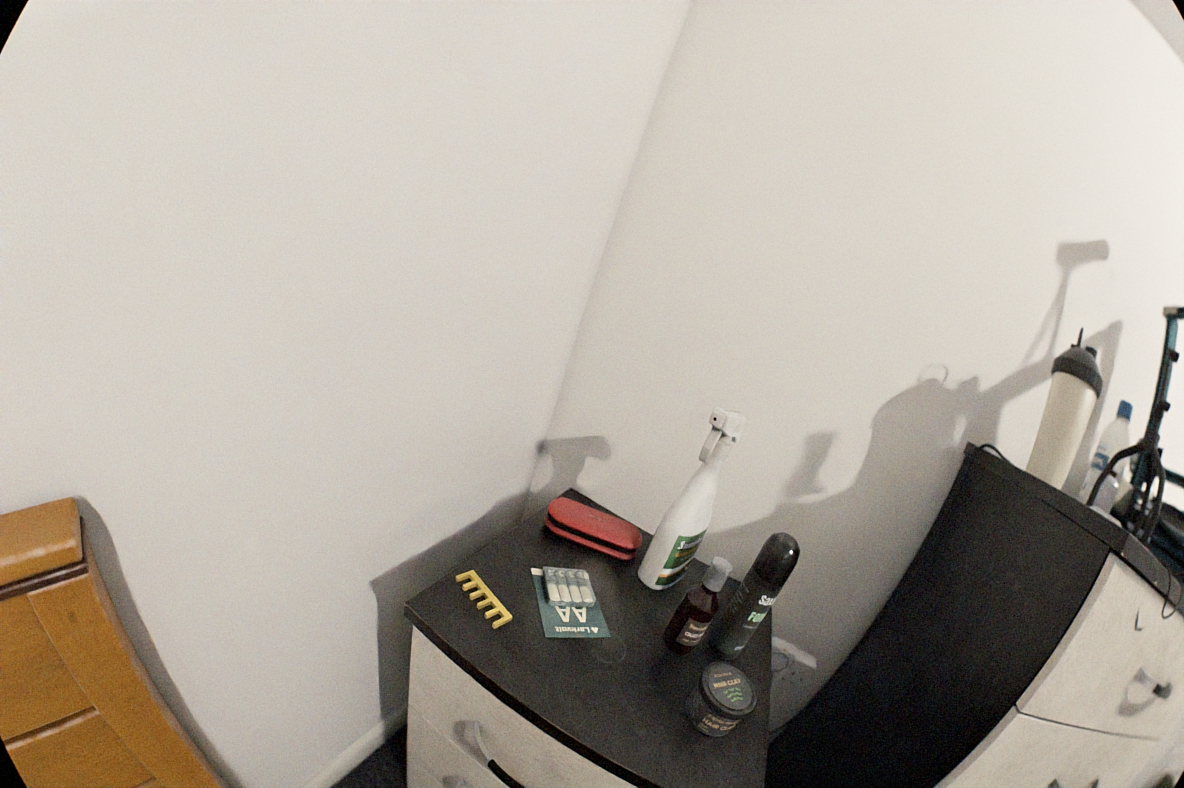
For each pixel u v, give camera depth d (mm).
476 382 548
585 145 544
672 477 743
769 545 419
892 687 417
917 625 441
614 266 746
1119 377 311
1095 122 237
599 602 479
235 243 191
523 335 614
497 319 536
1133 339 277
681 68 641
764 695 392
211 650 226
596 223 680
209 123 133
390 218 315
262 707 296
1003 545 321
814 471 635
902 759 296
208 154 143
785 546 406
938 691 314
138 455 150
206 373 199
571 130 498
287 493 305
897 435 567
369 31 201
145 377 149
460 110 325
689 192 672
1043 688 154
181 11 69
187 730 177
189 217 149
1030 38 278
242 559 263
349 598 431
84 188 65
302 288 261
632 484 778
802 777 481
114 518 129
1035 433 436
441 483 555
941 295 509
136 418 146
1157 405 126
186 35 83
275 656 317
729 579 624
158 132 101
